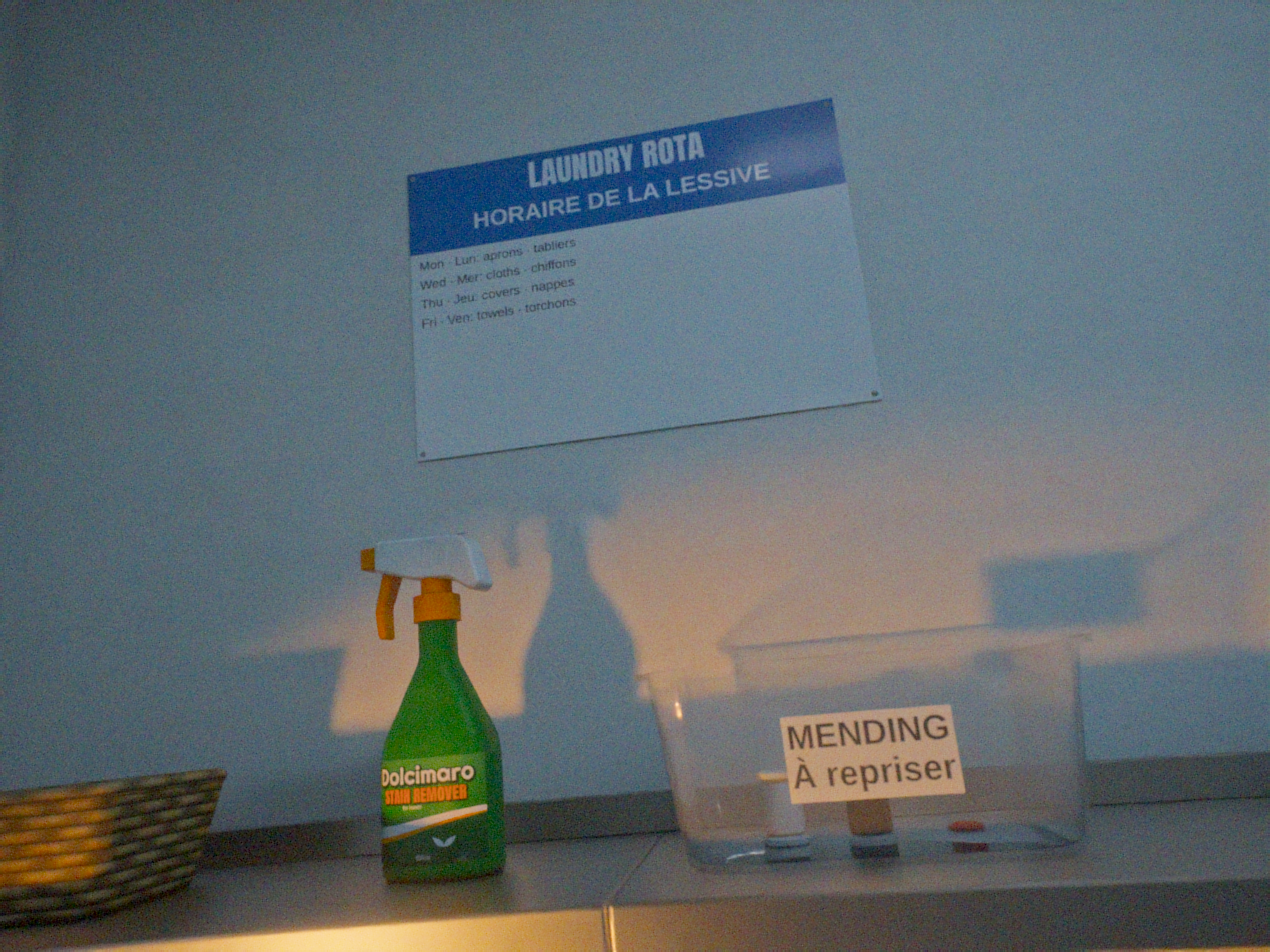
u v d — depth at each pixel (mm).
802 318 802
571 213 866
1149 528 715
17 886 571
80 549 863
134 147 972
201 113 969
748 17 890
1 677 842
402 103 931
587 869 559
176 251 930
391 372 857
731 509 772
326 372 868
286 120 949
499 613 782
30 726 826
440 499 817
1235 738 671
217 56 984
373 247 895
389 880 580
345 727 779
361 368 863
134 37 1009
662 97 884
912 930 425
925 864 484
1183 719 679
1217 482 716
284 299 896
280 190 929
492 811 580
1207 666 685
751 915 438
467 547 624
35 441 900
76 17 1029
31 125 1001
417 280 875
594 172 873
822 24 875
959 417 760
